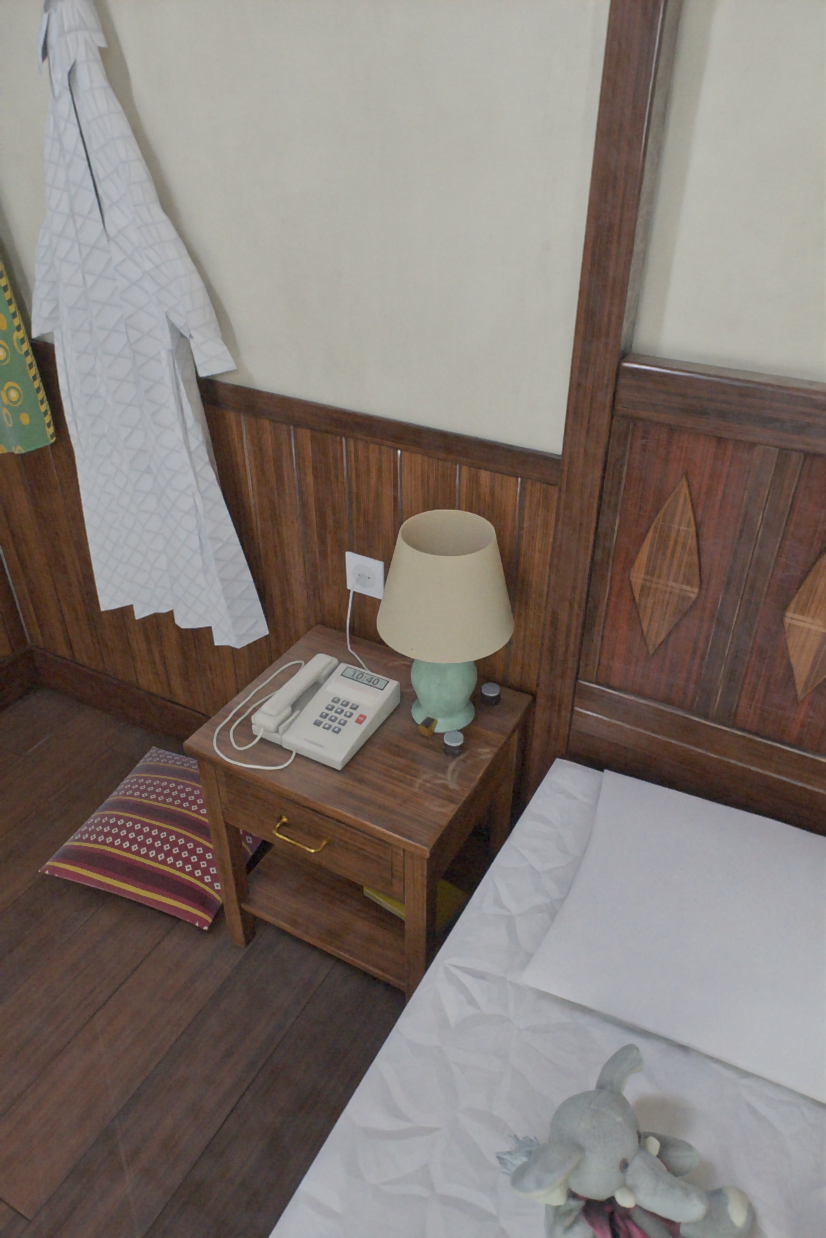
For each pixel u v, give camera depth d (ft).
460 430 4.801
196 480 5.313
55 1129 5.148
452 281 4.398
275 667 5.636
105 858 6.312
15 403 5.872
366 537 5.502
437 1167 3.332
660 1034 3.587
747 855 4.011
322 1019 5.671
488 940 4.114
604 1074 3.087
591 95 3.700
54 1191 4.897
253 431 5.520
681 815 4.278
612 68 3.340
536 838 4.610
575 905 3.959
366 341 4.812
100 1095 5.298
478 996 3.884
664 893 3.875
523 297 4.262
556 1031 3.762
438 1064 3.642
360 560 5.604
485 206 4.136
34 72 5.006
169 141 4.797
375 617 5.815
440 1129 3.439
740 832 4.153
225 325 5.231
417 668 5.002
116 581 6.265
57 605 7.622
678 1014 3.546
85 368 5.350
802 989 3.506
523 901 4.288
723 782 4.762
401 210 4.346
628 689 4.810
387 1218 3.197
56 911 6.346
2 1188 4.907
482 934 4.141
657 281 3.930
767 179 3.545
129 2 4.514
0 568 7.667
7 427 5.962
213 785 5.217
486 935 4.136
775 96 3.403
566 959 3.756
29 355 5.757
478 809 5.295
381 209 4.394
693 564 4.218
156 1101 5.266
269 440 5.493
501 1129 3.444
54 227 4.863
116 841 6.369
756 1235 3.168
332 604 5.951
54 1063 5.456
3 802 7.199
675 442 3.995
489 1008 3.839
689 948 3.662
